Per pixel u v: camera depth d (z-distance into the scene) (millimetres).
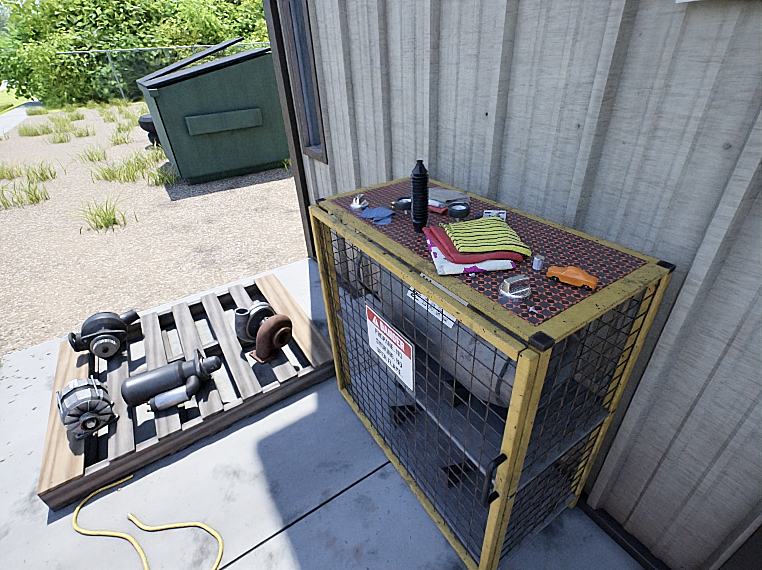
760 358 769
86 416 1457
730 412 849
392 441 1483
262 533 1306
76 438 1522
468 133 1227
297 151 2532
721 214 722
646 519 1140
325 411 1733
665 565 1132
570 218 992
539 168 1055
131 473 1522
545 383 1041
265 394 1717
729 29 649
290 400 1798
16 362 2133
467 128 1227
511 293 720
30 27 15851
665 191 810
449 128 1299
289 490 1429
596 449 1136
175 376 1636
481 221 997
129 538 1304
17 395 1917
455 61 1175
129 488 1468
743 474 868
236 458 1554
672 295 871
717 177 732
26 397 1902
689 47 704
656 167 813
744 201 694
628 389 1047
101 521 1368
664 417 985
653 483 1073
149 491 1454
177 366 1655
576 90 901
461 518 1231
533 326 662
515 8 956
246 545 1277
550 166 1021
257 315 1888
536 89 983
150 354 1948
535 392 681
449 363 1019
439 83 1269
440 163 1398
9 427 1748
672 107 755
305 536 1291
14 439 1690
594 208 959
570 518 1296
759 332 756
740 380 812
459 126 1257
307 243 2966
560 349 989
